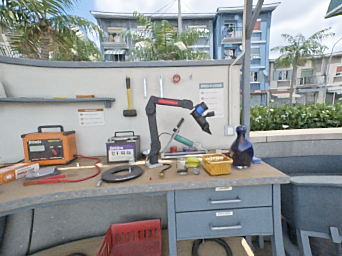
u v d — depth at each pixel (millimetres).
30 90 1437
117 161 1301
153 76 1486
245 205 1019
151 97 1130
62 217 1589
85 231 1616
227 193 1004
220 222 1019
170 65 1460
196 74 1509
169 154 1429
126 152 1296
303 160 1642
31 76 1427
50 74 1432
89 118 1484
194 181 932
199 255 1323
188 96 1523
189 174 1031
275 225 1036
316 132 1701
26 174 1168
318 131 1753
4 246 1580
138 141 1408
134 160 1303
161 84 1452
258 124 2168
